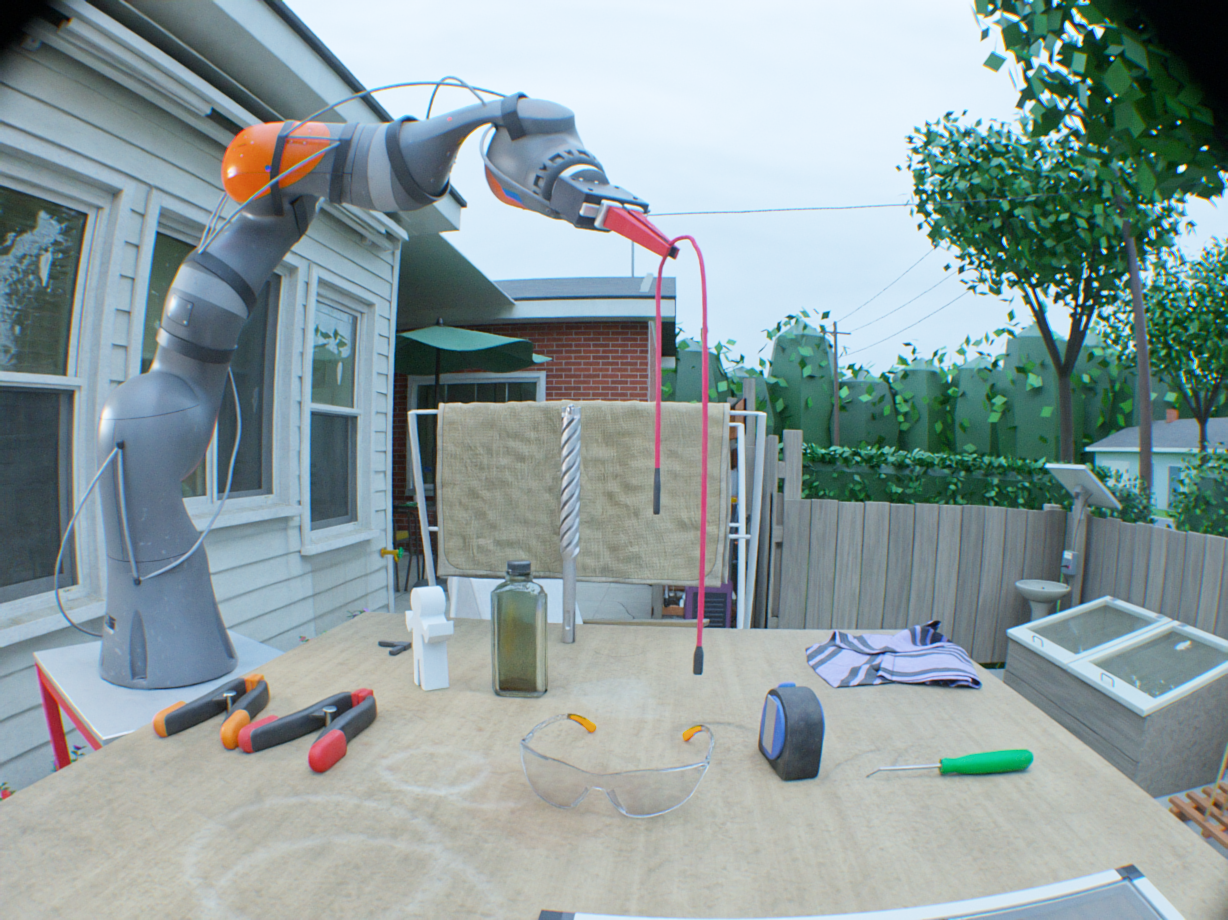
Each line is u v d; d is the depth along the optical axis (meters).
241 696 0.650
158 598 0.826
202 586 0.895
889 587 3.468
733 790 0.504
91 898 0.277
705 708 0.691
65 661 0.858
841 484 8.135
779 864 0.393
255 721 0.598
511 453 1.172
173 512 0.835
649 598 5.614
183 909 0.296
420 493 1.254
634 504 1.154
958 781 0.481
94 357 1.638
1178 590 2.171
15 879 0.263
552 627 1.032
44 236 1.517
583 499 1.162
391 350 4.016
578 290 7.593
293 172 0.773
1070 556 3.029
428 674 0.728
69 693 0.732
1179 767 1.659
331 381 3.901
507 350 5.501
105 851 0.330
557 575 1.197
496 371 6.380
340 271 3.256
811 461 8.121
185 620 0.853
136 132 1.575
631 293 7.188
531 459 1.173
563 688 0.753
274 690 0.691
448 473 1.190
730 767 0.547
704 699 0.718
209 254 0.798
